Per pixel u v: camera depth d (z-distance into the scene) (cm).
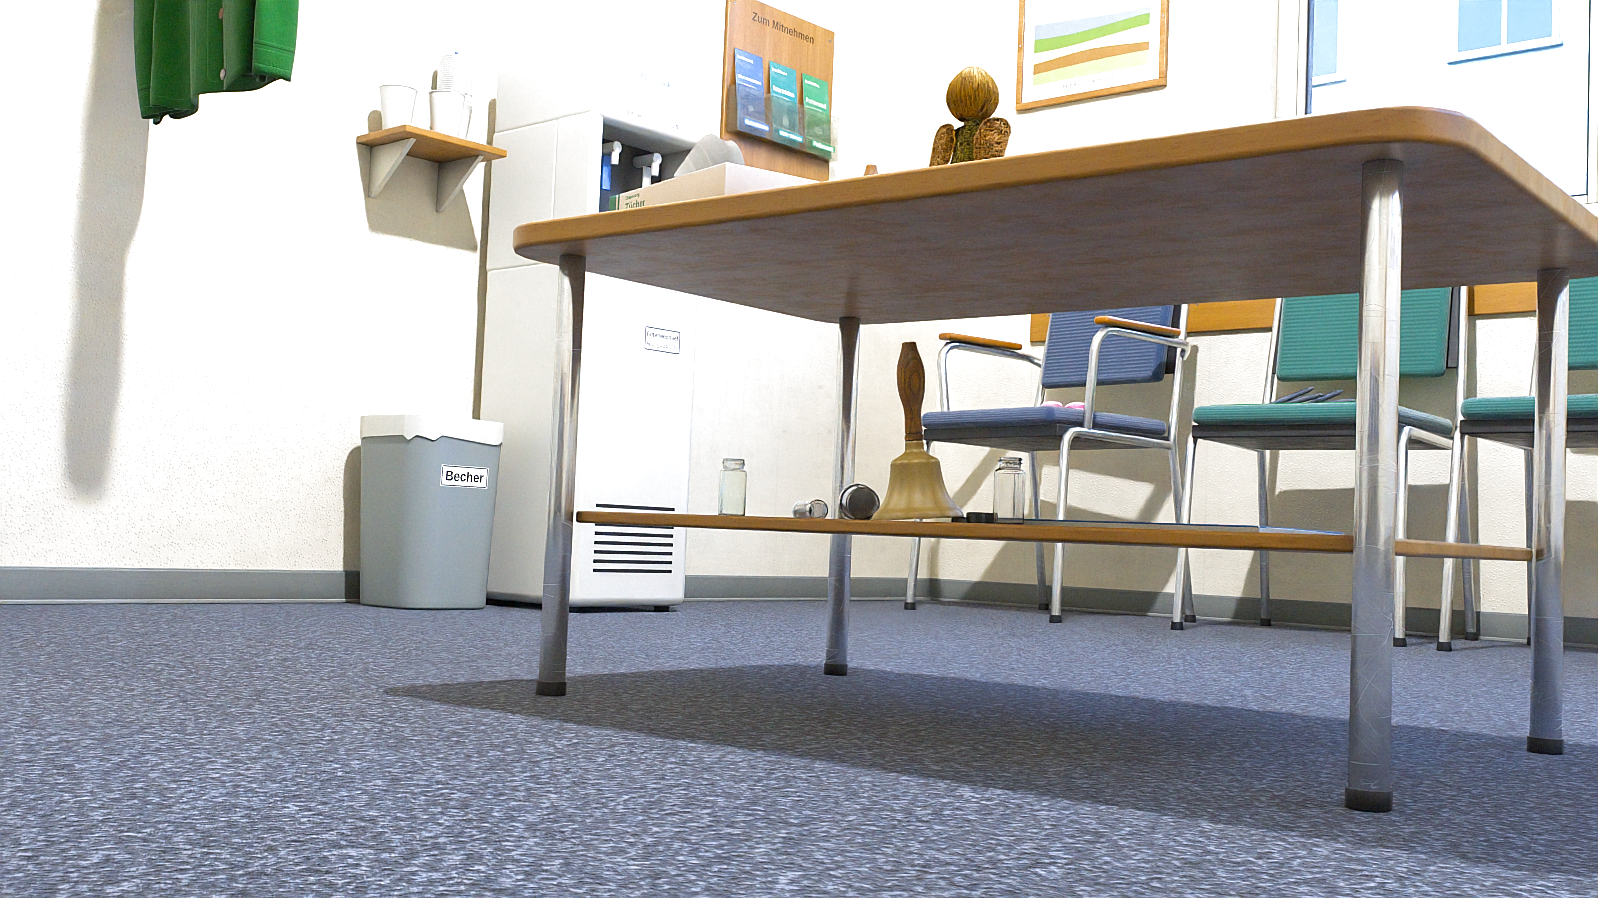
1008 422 356.0
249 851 77.1
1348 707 175.4
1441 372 340.8
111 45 272.4
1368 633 104.0
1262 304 383.5
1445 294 343.6
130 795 90.8
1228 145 107.4
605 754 115.2
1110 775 115.1
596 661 195.1
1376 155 104.7
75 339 267.6
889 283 165.1
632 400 311.7
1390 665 104.0
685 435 322.5
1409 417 315.7
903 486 138.6
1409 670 239.1
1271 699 181.3
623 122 310.6
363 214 309.6
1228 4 396.7
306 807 89.4
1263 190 116.1
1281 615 375.5
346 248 306.8
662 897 71.0
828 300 178.7
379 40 312.5
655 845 82.7
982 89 150.8
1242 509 385.1
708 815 92.1
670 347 319.4
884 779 108.7
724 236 142.8
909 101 440.8
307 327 300.4
